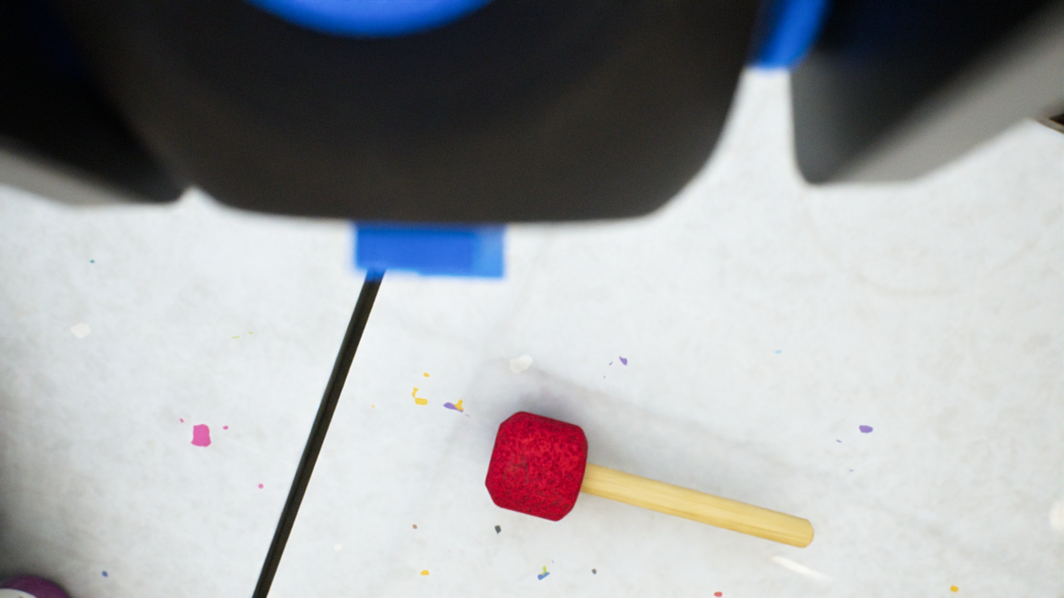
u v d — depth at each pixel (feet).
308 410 0.757
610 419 0.749
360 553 0.807
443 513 0.789
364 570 0.814
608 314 0.716
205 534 0.806
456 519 0.790
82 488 0.796
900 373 0.724
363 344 0.734
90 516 0.806
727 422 0.746
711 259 0.696
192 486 0.789
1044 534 0.773
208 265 0.716
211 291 0.723
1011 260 0.687
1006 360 0.717
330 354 0.737
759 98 0.651
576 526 0.788
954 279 0.694
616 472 0.708
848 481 0.761
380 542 0.802
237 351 0.740
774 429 0.747
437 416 0.755
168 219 0.703
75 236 0.713
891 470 0.756
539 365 0.734
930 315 0.705
